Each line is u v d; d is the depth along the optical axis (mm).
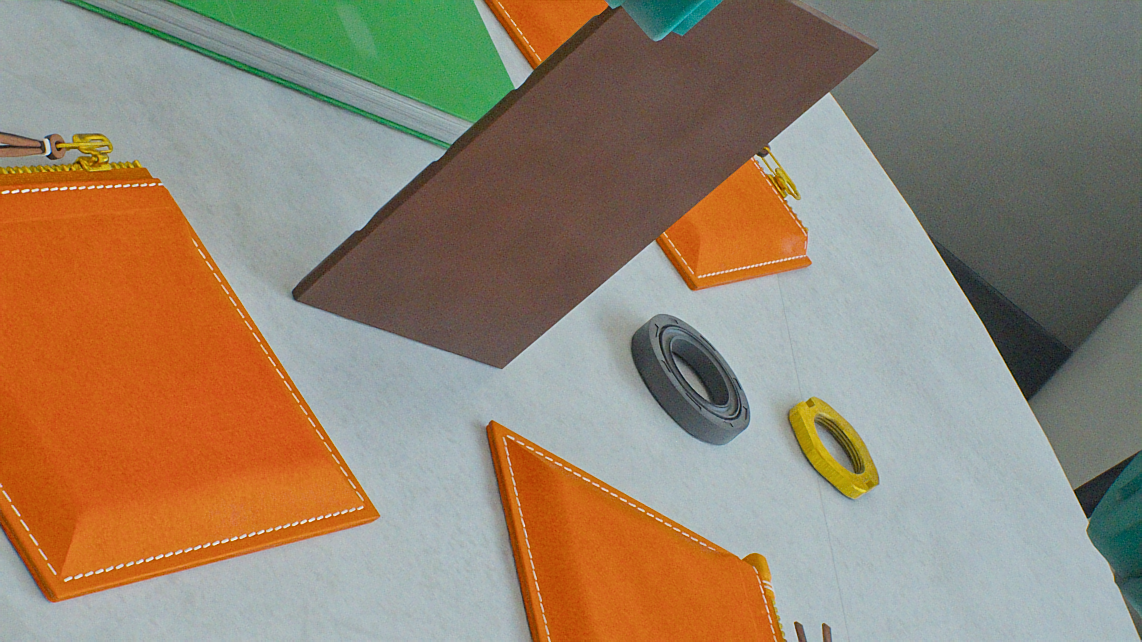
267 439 588
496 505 655
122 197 605
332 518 596
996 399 935
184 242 612
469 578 626
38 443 530
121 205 603
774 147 929
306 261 661
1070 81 2339
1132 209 2421
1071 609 869
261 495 577
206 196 646
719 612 685
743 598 698
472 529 640
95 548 528
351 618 583
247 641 552
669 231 816
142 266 594
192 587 550
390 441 638
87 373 555
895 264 944
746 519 744
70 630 515
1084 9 2299
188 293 600
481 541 640
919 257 965
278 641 560
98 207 596
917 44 2309
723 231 835
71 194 591
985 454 897
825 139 970
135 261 593
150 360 575
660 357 750
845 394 845
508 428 682
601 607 645
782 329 840
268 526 576
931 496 844
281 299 642
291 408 602
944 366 919
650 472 721
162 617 537
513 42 827
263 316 632
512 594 635
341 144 710
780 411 803
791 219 881
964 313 963
